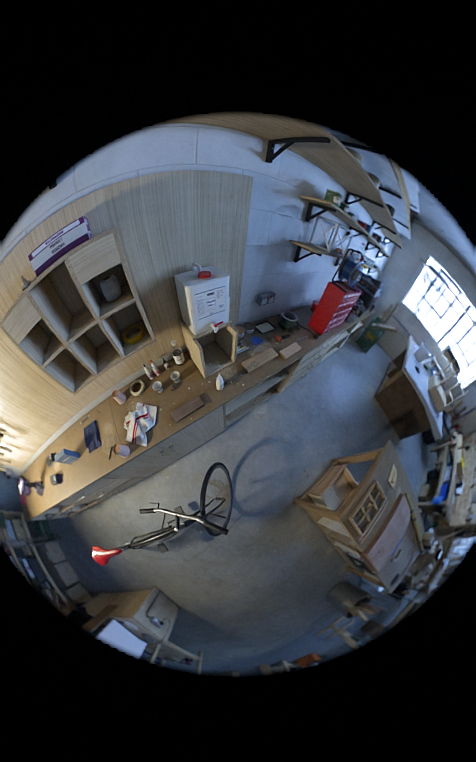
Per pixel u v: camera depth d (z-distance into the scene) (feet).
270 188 1.025
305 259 2.920
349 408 6.501
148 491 4.473
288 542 3.932
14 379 0.706
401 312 6.217
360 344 8.823
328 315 3.547
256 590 2.831
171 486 4.679
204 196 0.932
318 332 4.174
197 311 2.066
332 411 6.370
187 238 1.446
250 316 3.870
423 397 3.728
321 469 5.236
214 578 3.097
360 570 2.655
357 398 6.795
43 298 0.535
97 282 1.168
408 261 3.377
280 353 3.634
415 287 4.184
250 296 3.253
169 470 4.925
